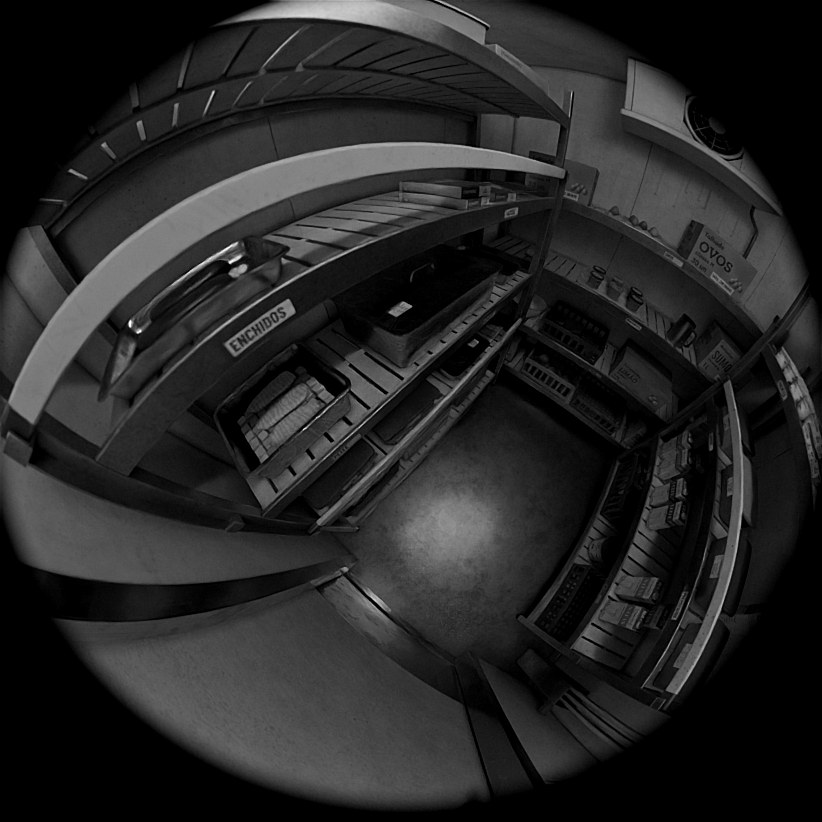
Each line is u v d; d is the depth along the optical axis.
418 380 0.638
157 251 0.092
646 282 0.796
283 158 0.334
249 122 0.209
